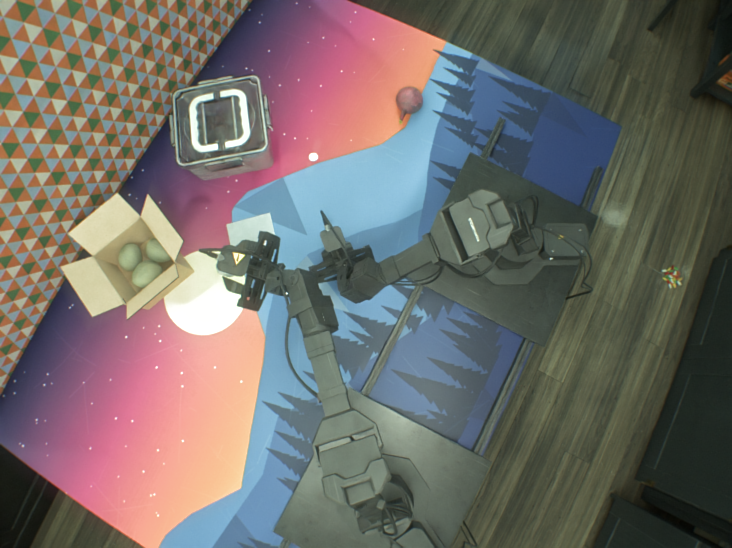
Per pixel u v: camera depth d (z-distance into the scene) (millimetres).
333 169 1141
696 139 1978
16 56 695
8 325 968
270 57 1211
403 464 966
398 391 1032
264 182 1136
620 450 1706
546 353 1788
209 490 990
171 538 967
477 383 1033
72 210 1009
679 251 1868
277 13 1242
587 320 1813
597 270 1854
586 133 1158
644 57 2069
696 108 2012
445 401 1026
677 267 1854
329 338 697
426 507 947
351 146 1154
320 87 1190
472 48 2075
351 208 1120
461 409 1022
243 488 990
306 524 950
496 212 681
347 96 1183
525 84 1188
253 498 986
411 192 1127
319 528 948
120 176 1114
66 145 901
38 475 1515
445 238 718
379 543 932
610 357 1781
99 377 1042
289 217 1117
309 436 1013
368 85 1190
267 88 1191
